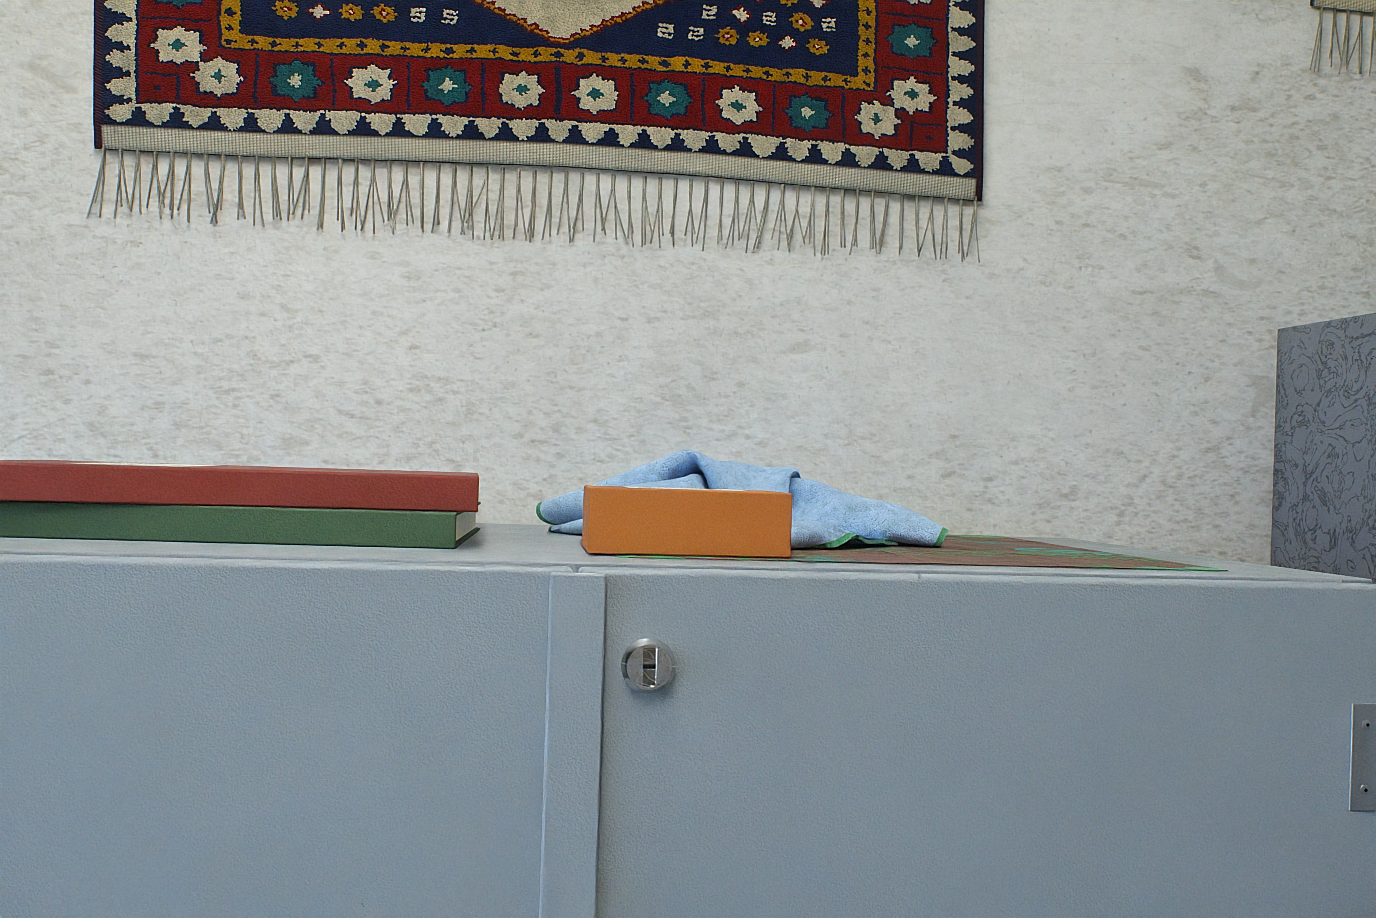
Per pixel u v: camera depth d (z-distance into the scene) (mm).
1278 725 710
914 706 684
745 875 673
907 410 1129
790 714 675
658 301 1101
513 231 1080
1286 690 711
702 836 670
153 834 635
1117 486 1154
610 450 1096
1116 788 699
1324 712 714
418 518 747
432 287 1077
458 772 654
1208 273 1165
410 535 746
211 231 1054
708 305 1107
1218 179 1166
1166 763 702
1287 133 1174
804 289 1117
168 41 1038
